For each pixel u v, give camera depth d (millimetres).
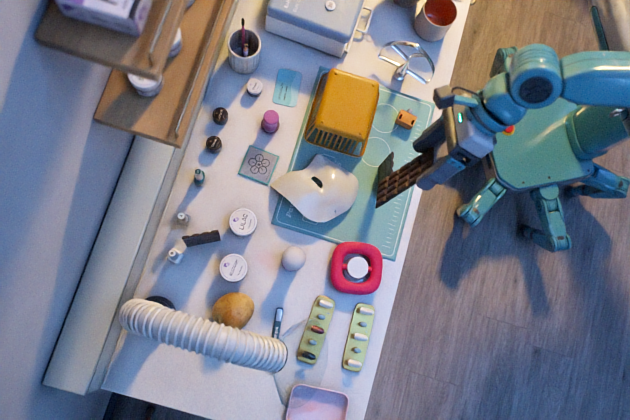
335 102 1247
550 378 2058
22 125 673
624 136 1725
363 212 1295
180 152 1221
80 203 954
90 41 640
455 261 2093
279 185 1258
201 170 1239
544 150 1927
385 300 1266
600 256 2170
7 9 569
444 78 1384
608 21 1218
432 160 950
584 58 789
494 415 2008
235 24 1341
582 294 2132
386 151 1329
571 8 2356
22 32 610
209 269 1229
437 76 1382
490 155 1912
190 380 1183
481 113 841
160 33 652
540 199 1930
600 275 2155
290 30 1302
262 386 1199
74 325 1057
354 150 1319
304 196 1235
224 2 925
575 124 1908
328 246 1272
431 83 1377
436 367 2013
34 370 984
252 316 1223
